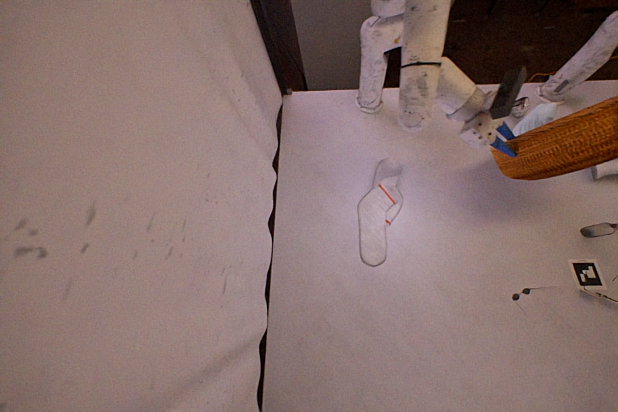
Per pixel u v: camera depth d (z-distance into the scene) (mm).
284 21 1416
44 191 180
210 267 406
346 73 1660
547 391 593
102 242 224
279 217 765
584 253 714
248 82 605
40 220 178
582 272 694
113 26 244
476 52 2017
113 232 233
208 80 412
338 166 829
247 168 585
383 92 948
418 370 612
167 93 318
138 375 252
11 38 170
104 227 224
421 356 623
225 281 458
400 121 492
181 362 317
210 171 428
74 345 199
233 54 522
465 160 833
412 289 682
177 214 321
